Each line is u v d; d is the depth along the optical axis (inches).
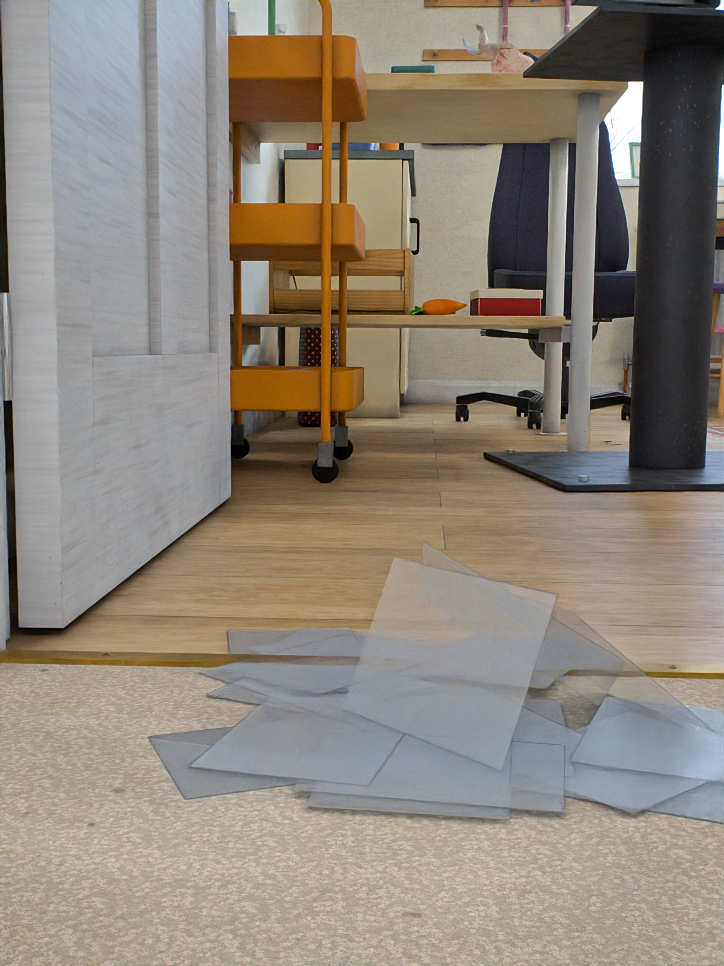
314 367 99.12
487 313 108.38
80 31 40.43
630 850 23.24
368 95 104.90
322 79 80.27
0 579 37.04
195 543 58.15
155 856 22.78
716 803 25.67
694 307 88.87
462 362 196.84
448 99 106.33
